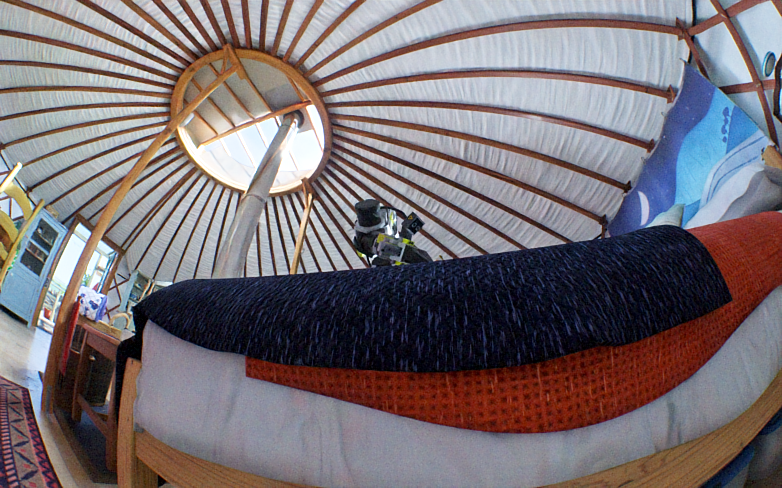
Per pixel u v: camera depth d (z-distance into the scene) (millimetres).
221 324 244
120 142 1813
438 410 181
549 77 1184
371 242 626
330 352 207
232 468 179
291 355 213
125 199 2463
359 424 201
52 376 293
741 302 122
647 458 115
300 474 172
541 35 1007
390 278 274
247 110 2393
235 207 3251
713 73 424
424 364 188
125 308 2409
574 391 159
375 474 168
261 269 3846
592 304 171
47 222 1259
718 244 172
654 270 181
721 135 480
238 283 323
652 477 98
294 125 2430
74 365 439
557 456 136
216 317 255
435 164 2293
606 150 1377
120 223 2673
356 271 311
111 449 268
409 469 165
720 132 480
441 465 159
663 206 1017
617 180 1494
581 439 140
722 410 81
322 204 3193
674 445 100
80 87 966
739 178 271
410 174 2501
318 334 221
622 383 153
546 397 162
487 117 1687
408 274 275
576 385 162
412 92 1783
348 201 3080
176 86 1723
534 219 2220
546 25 921
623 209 1449
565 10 813
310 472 174
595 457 127
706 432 82
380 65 1656
